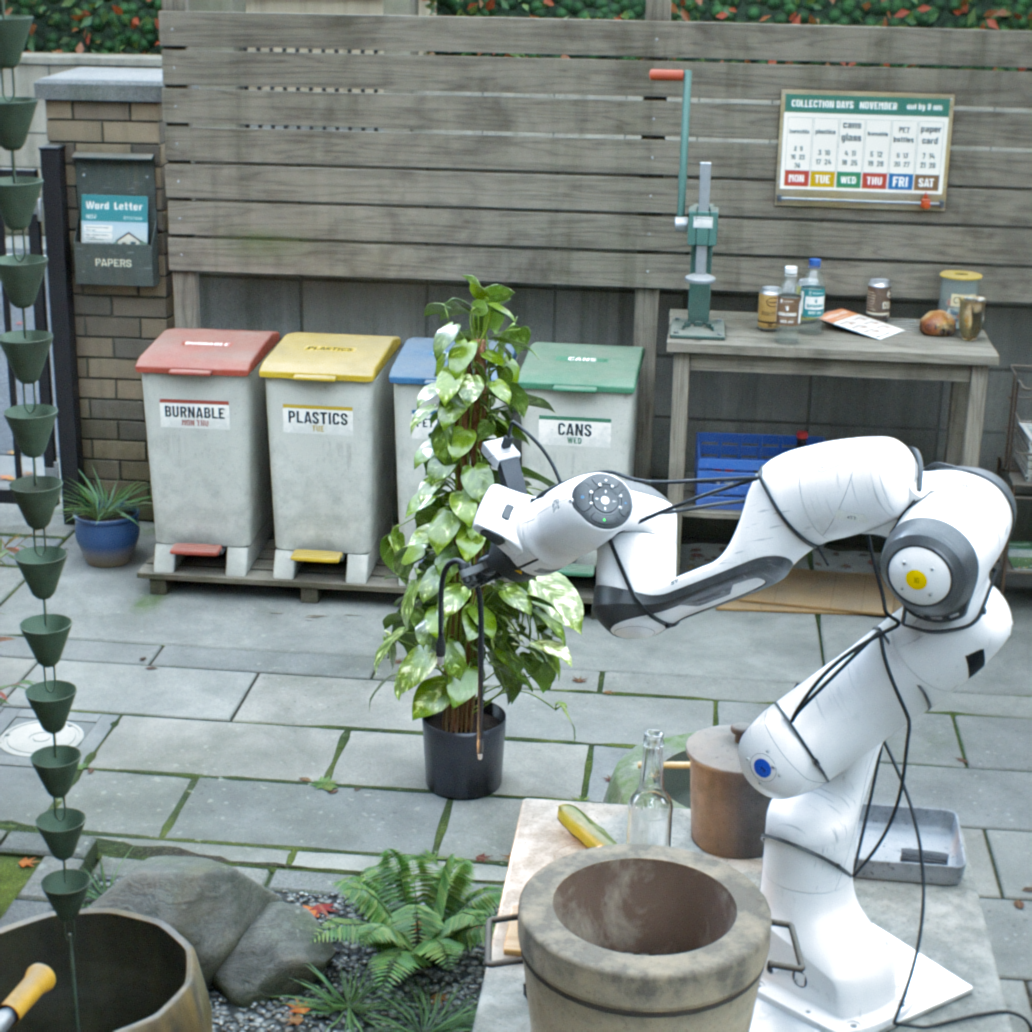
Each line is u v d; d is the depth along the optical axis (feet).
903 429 18.470
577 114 17.124
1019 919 12.055
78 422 18.952
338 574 17.369
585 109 17.100
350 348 17.083
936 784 13.886
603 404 16.339
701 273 16.408
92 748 14.276
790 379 18.428
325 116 17.406
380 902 11.400
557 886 6.681
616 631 7.054
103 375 18.856
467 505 12.648
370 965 11.447
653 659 16.083
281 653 16.094
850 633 16.702
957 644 6.476
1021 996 11.210
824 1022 7.074
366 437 16.731
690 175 17.185
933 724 14.892
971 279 16.754
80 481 19.109
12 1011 7.157
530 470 12.764
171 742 14.410
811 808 7.164
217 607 17.093
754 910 6.538
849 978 7.066
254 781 13.791
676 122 17.041
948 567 6.176
